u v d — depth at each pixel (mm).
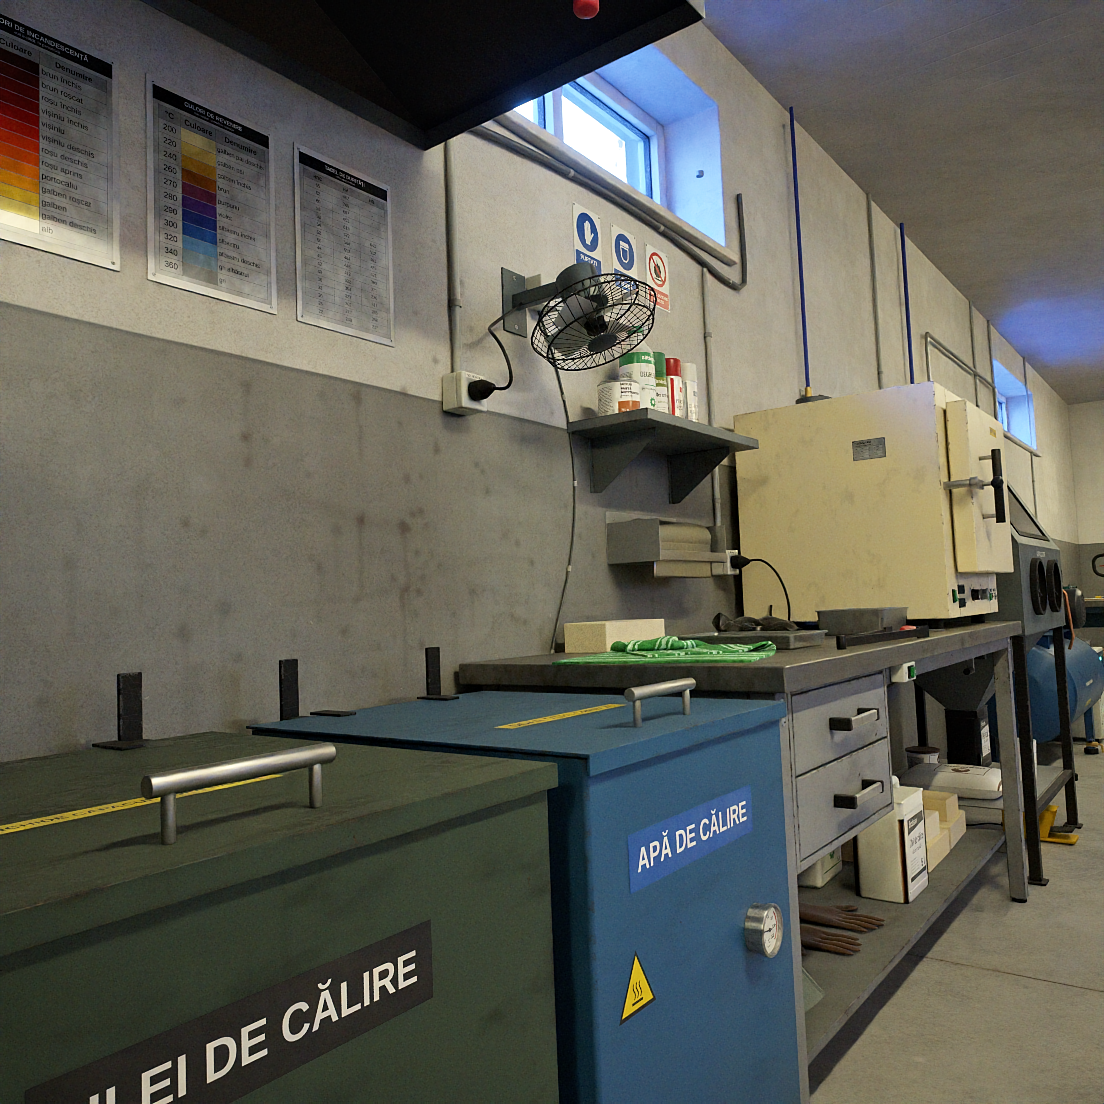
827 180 3708
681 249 2628
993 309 5896
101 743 1077
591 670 1542
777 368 3139
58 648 1162
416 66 1619
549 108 2515
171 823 594
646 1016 945
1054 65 3162
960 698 3348
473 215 1888
